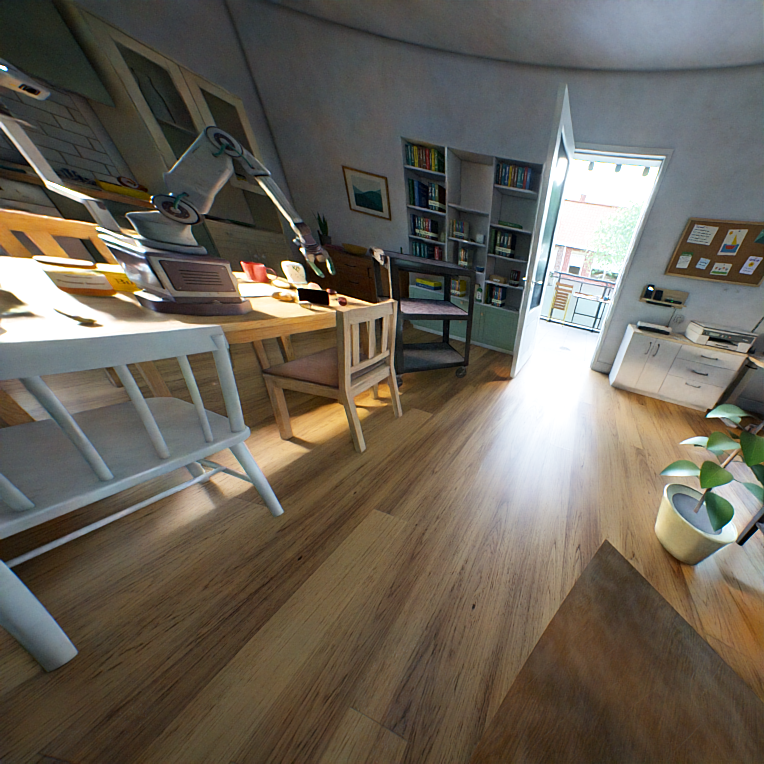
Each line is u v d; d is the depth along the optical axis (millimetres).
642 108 2436
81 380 1764
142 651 868
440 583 1030
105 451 874
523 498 1419
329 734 765
